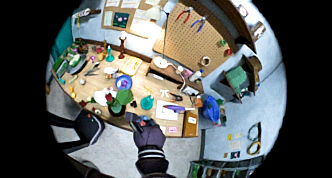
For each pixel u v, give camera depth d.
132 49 0.618
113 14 0.254
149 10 0.226
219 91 1.027
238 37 0.284
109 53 0.468
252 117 0.563
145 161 0.071
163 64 0.589
